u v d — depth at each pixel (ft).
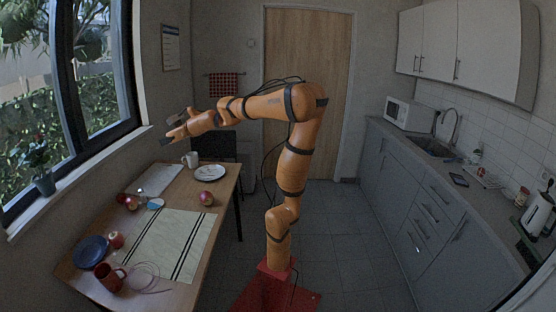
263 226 6.032
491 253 1.582
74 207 2.187
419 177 3.903
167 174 3.937
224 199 3.348
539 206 1.067
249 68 6.445
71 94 2.209
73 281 1.474
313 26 5.817
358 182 8.078
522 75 1.405
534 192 1.566
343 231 5.773
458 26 2.659
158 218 2.807
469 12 2.166
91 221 2.539
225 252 5.070
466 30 2.456
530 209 1.259
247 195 7.448
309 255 5.021
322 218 6.343
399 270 4.238
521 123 1.952
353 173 8.040
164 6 4.024
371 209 6.639
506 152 2.443
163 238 2.461
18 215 1.220
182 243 2.425
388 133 5.267
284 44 6.177
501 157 2.600
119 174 3.392
